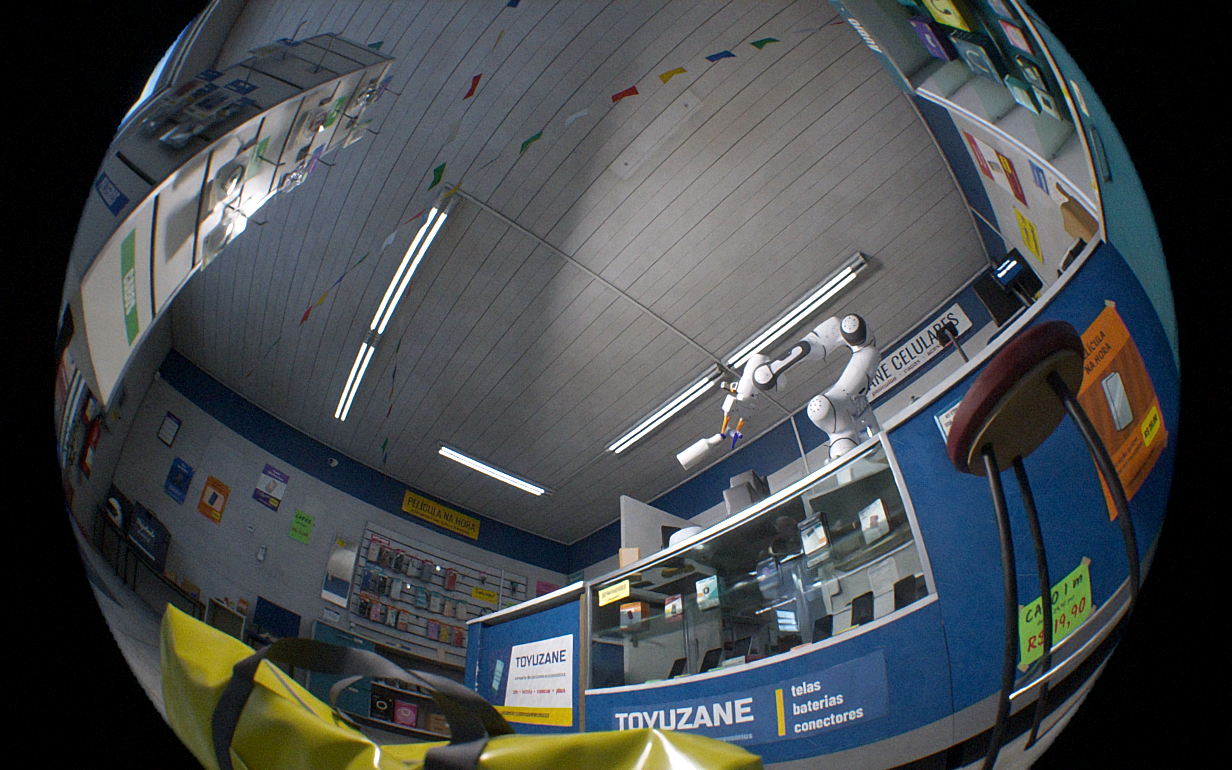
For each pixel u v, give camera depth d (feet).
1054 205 3.067
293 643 1.046
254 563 8.902
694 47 5.557
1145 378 0.991
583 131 6.727
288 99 1.490
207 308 8.522
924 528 2.552
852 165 6.921
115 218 0.503
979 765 0.922
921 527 2.577
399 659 10.526
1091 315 1.682
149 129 0.612
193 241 1.342
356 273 8.484
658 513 11.535
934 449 2.755
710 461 13.588
